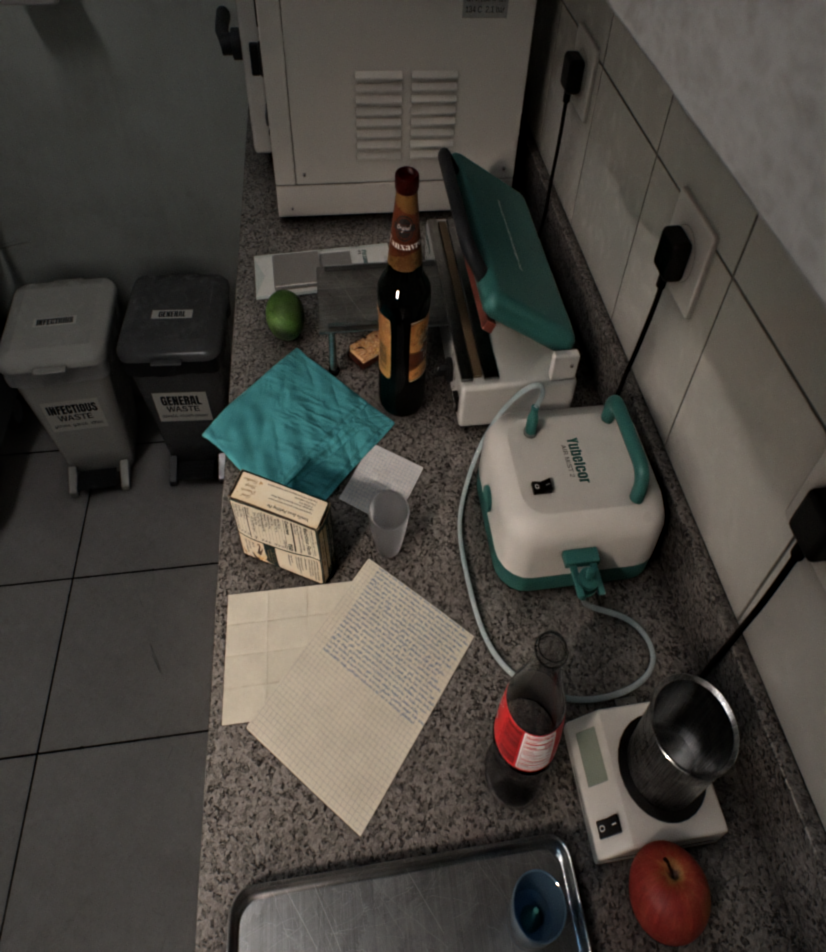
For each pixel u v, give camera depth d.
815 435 0.523
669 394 0.752
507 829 0.597
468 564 0.754
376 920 0.548
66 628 1.671
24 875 1.359
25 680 1.589
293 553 0.703
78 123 1.574
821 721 0.536
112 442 1.863
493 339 0.871
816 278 0.120
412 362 0.811
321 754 0.625
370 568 0.742
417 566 0.748
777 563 0.583
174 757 1.508
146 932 1.315
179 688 1.600
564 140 1.025
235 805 0.596
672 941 0.518
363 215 1.139
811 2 0.117
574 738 0.632
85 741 1.517
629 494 0.694
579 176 0.975
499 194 0.933
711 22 0.147
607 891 0.572
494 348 0.861
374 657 0.682
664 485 0.746
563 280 1.029
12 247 1.750
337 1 0.903
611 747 0.613
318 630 0.696
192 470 1.917
